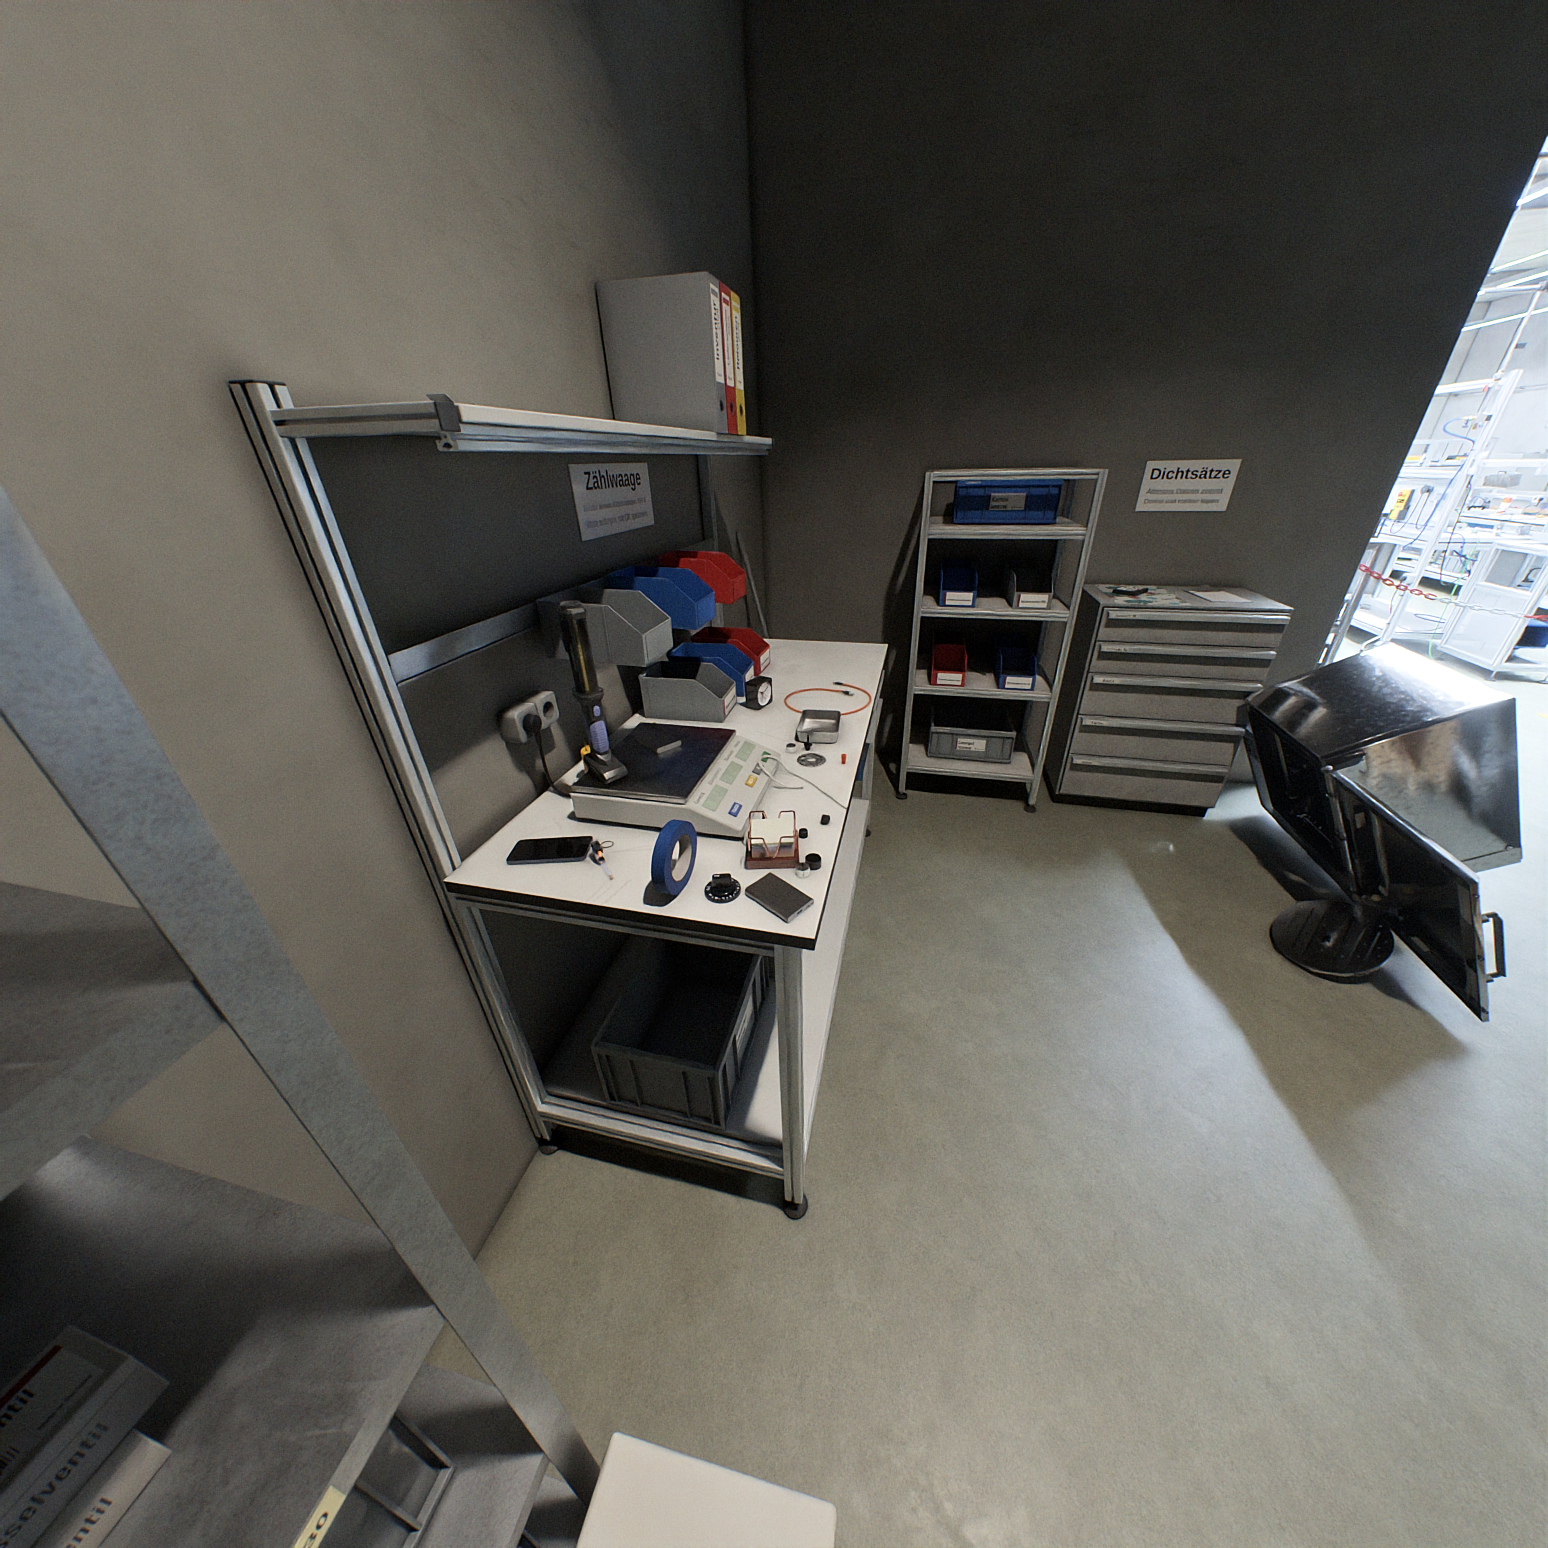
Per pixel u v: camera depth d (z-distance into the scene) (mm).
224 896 289
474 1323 508
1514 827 1934
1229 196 2037
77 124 547
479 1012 1198
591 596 1312
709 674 1695
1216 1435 1010
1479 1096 1526
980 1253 1247
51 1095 237
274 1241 501
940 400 2510
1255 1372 1078
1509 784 1860
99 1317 458
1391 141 1898
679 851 999
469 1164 1209
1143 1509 941
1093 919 2134
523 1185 1382
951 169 2164
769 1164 1245
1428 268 2011
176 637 654
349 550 841
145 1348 442
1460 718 1776
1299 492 2380
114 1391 360
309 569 776
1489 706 1747
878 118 2144
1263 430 2314
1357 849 1947
